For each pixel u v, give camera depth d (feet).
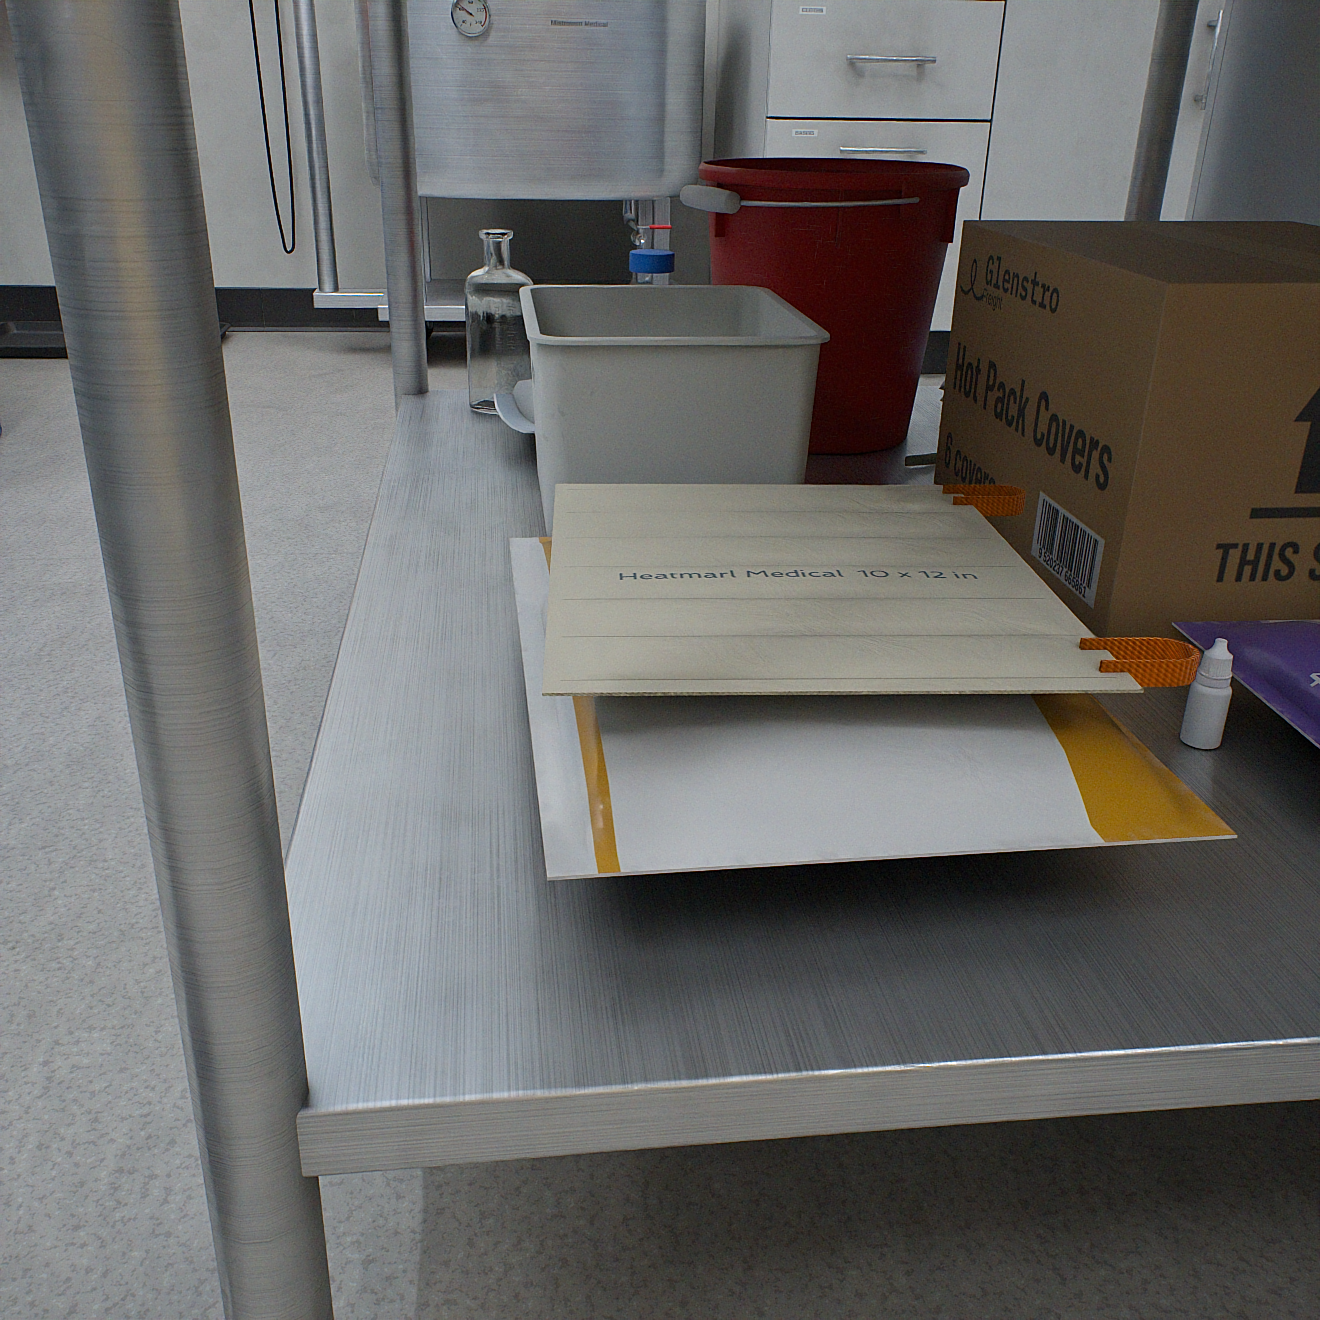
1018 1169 2.411
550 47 8.003
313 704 4.123
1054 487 2.907
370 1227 2.260
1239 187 4.595
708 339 2.885
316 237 8.900
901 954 1.707
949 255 8.504
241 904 1.285
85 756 3.783
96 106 0.979
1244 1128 2.521
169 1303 2.118
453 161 8.218
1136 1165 2.428
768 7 7.878
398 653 2.566
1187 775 2.172
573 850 1.660
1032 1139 2.480
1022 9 7.953
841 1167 2.405
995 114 8.181
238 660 1.201
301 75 8.490
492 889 1.825
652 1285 2.163
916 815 1.725
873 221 3.662
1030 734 1.832
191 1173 2.365
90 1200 2.306
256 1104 1.382
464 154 8.201
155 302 1.046
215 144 9.480
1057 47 8.067
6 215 9.505
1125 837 1.717
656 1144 1.511
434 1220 2.276
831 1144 2.456
